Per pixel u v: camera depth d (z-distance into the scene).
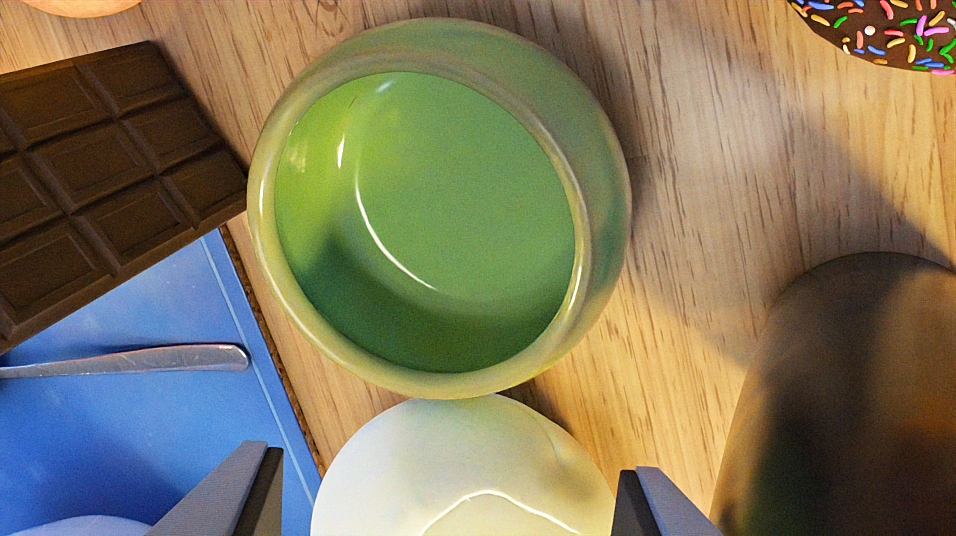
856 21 0.224
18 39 0.358
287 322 0.368
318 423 0.382
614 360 0.327
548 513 0.278
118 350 0.394
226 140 0.345
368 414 0.372
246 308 0.364
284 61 0.325
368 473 0.288
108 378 0.403
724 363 0.314
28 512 0.455
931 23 0.214
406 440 0.291
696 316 0.311
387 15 0.307
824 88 0.272
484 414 0.300
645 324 0.318
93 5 0.290
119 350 0.394
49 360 0.410
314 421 0.382
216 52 0.333
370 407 0.370
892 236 0.281
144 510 0.427
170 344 0.384
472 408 0.302
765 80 0.276
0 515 0.463
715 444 0.327
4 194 0.252
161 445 0.407
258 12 0.321
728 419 0.322
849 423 0.181
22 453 0.440
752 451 0.198
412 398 0.335
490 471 0.280
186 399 0.392
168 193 0.306
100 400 0.409
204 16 0.329
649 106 0.290
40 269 0.250
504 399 0.319
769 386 0.221
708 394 0.321
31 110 0.274
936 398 0.182
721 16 0.274
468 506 0.272
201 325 0.374
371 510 0.279
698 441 0.329
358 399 0.371
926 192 0.274
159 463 0.412
